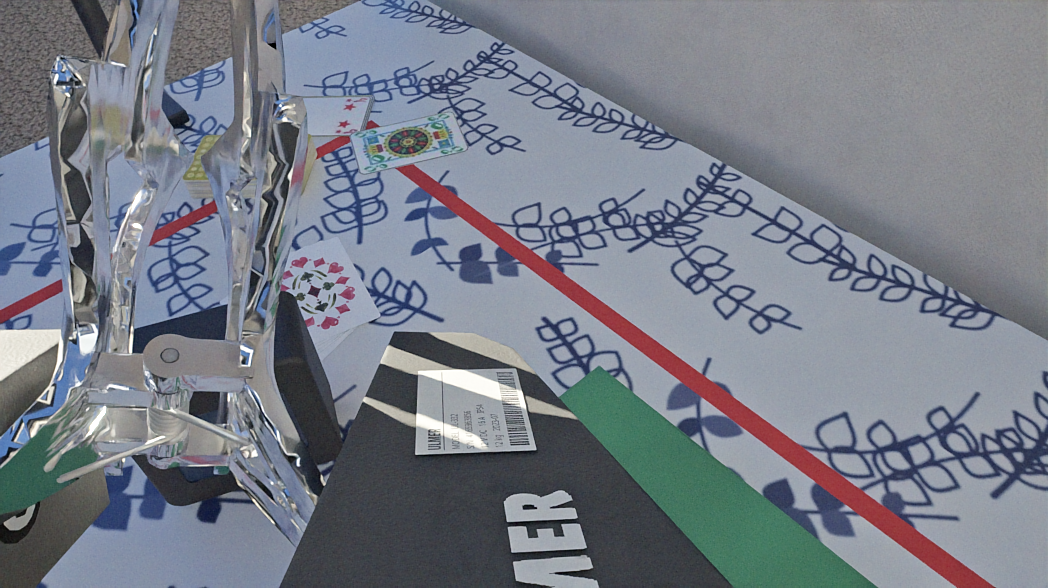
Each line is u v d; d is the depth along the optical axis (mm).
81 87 57
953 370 472
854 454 438
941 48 483
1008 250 521
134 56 85
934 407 455
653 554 58
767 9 562
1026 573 389
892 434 445
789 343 491
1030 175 484
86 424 82
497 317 518
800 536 404
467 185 609
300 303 532
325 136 661
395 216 589
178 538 424
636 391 473
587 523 61
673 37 643
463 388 83
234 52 105
